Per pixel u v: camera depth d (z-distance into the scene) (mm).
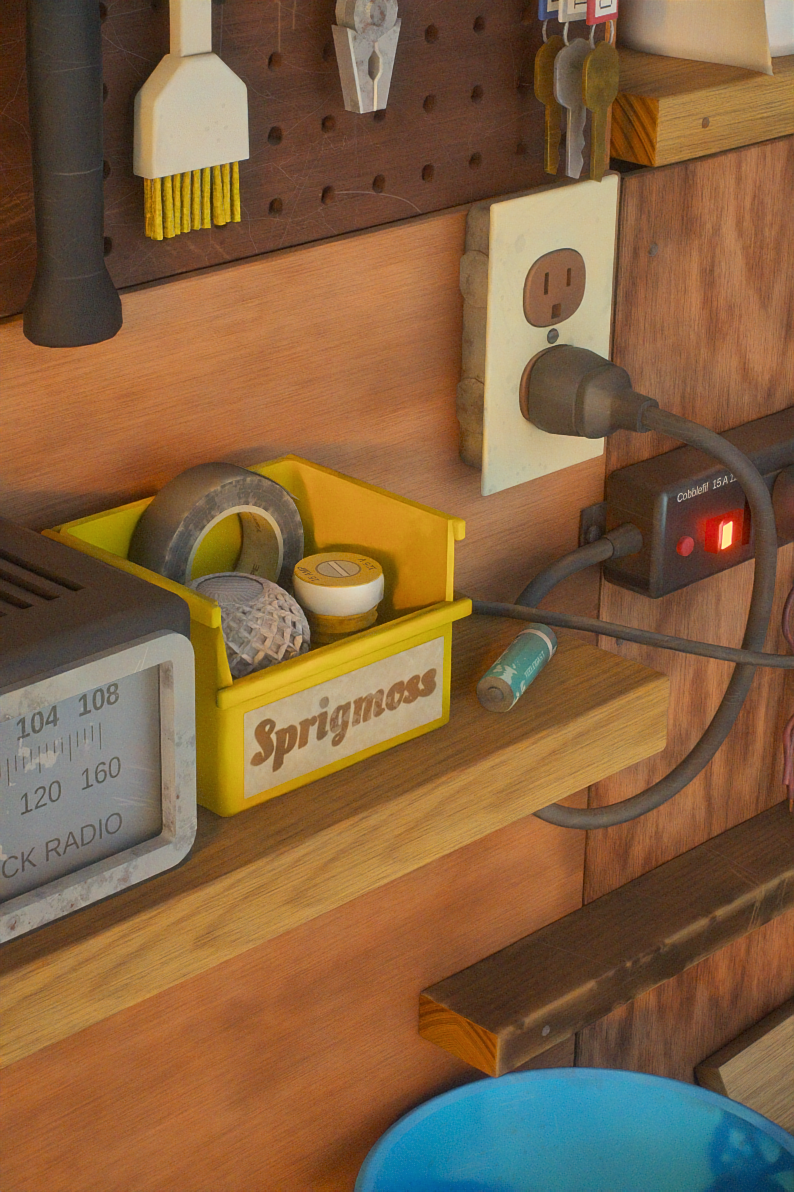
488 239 959
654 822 1178
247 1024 1014
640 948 1122
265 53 875
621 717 904
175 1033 985
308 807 822
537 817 1112
